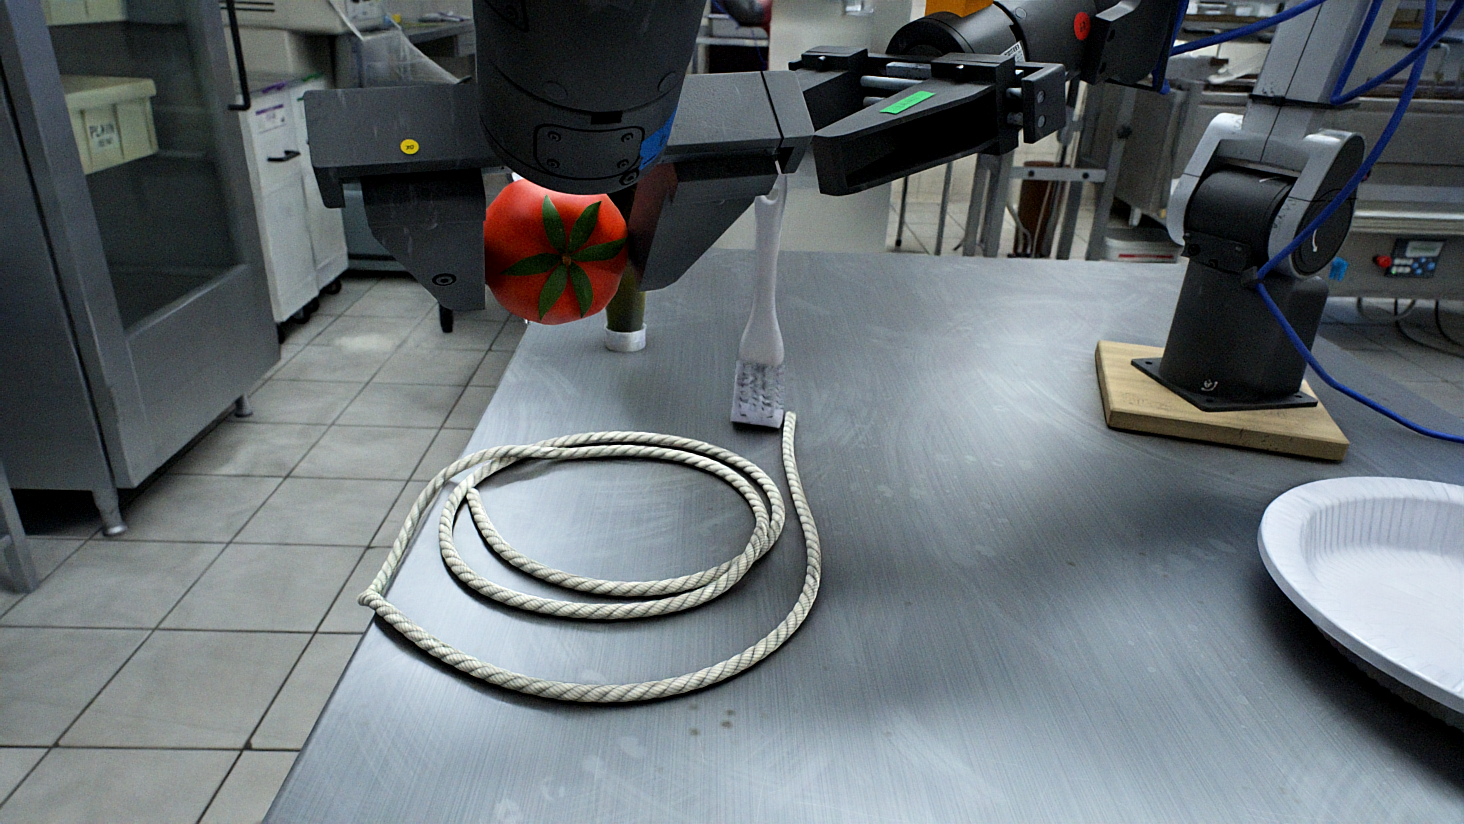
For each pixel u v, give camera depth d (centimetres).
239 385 240.5
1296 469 60.0
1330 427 62.4
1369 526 51.2
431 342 321.2
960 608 45.1
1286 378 65.8
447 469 53.9
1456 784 36.3
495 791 33.9
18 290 179.1
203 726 157.3
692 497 53.7
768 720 37.7
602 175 26.6
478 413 271.6
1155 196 316.9
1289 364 65.4
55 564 197.0
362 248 370.3
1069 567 48.7
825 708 38.5
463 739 36.2
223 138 230.3
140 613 183.5
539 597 44.5
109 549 202.6
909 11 211.8
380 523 216.3
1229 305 62.9
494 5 21.9
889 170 38.5
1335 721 39.1
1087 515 53.6
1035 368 74.3
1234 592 47.3
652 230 33.6
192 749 153.0
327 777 34.2
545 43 21.9
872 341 78.4
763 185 30.9
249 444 248.6
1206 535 52.2
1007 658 41.9
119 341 191.0
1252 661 42.4
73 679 166.3
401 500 225.8
